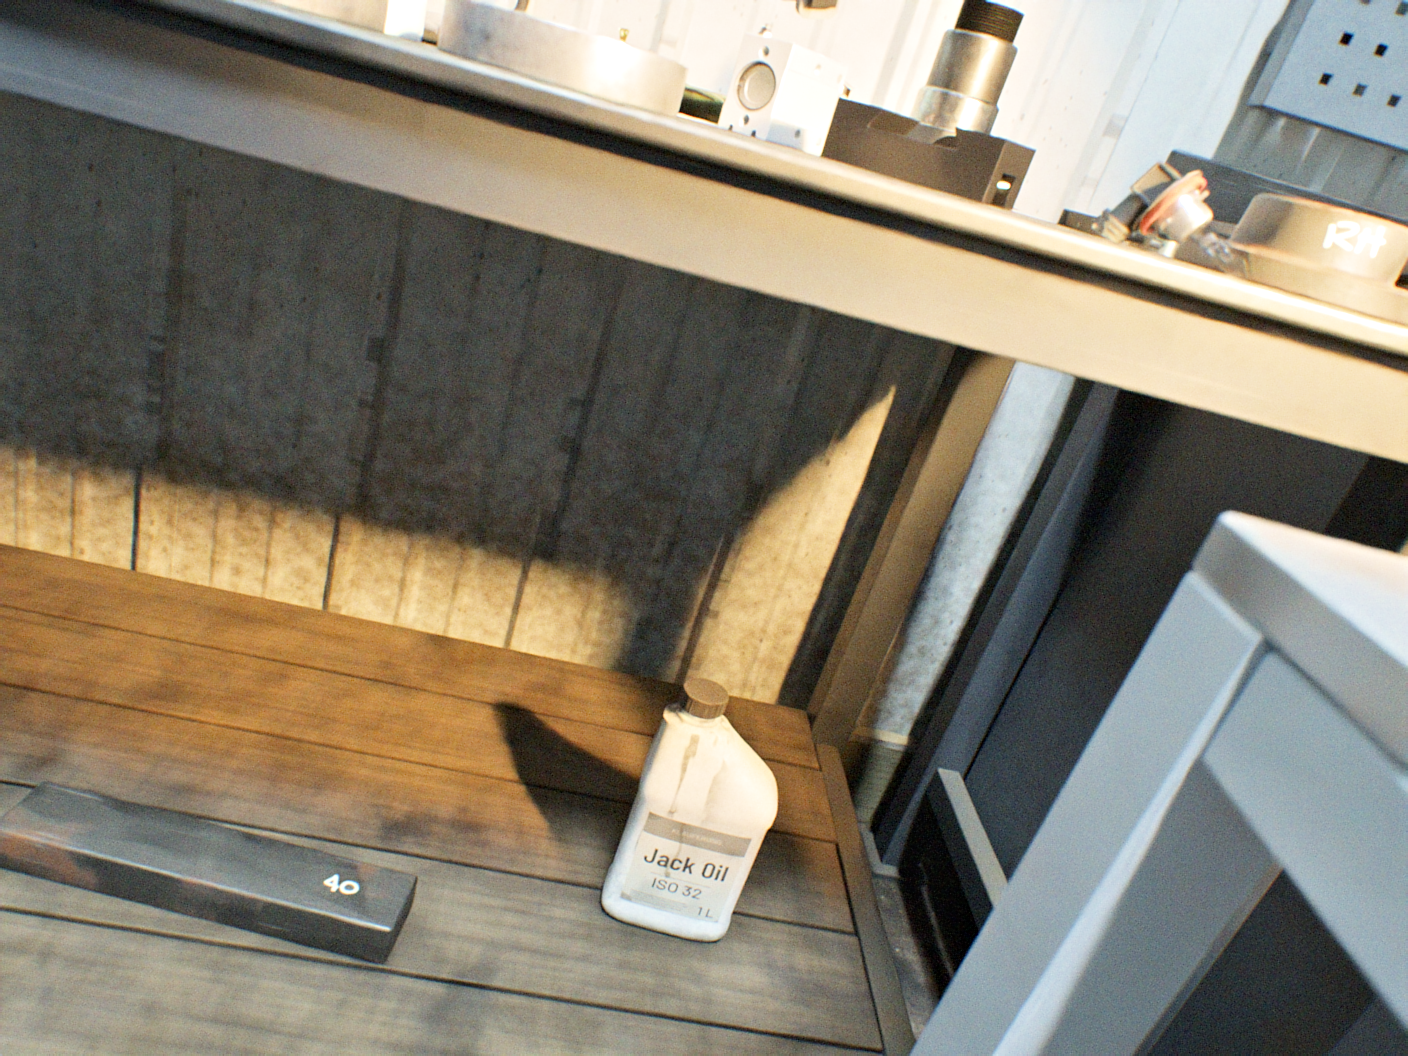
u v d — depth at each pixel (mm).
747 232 339
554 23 352
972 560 1224
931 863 1334
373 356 1077
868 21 961
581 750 1028
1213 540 221
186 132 321
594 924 819
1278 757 186
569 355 1100
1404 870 154
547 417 1131
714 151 316
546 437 1142
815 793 1067
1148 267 335
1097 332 356
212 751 887
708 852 784
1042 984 240
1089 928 231
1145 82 988
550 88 307
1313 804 175
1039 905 250
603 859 891
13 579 1042
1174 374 364
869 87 986
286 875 734
